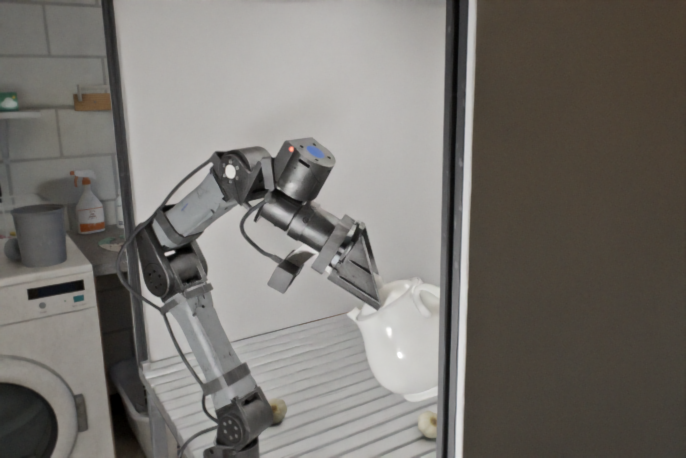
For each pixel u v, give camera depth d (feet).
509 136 1.191
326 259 2.473
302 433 3.548
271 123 4.700
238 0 4.377
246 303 4.871
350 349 4.676
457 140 1.168
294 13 4.636
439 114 5.622
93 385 6.046
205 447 3.426
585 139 1.325
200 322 3.017
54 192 7.949
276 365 4.428
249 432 2.920
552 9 1.192
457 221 1.200
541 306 1.348
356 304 5.495
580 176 1.339
